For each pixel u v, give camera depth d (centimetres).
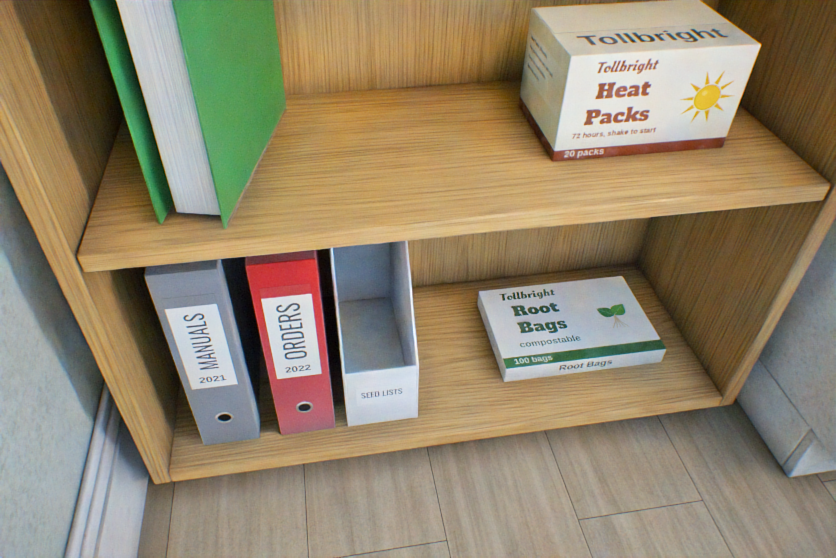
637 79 65.9
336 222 62.7
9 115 49.0
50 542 64.1
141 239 60.5
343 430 87.2
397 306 97.0
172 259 60.8
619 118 68.6
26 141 51.3
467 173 69.2
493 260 107.4
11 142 50.3
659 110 68.8
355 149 72.6
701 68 66.2
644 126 69.8
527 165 70.4
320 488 90.9
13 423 59.2
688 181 68.4
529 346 94.6
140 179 67.9
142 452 78.6
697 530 86.8
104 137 70.7
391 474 92.6
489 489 91.0
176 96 53.7
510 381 93.5
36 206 54.3
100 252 59.1
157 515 87.7
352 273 101.3
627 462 94.3
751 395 98.8
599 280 105.3
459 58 83.0
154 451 78.8
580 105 66.8
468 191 66.7
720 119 70.8
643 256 110.5
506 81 85.5
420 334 100.2
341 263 99.6
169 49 51.0
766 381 95.1
